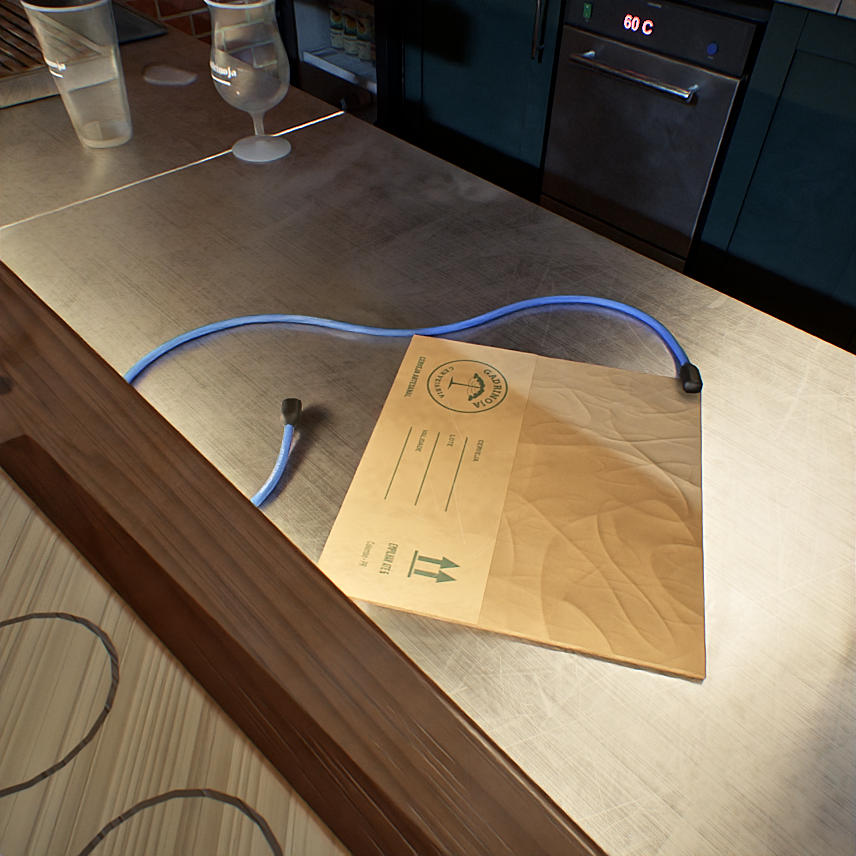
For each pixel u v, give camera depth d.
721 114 1.680
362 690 0.247
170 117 0.962
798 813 0.386
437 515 0.511
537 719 0.417
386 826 0.218
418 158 0.895
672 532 0.504
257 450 0.557
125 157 0.882
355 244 0.760
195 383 0.608
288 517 0.513
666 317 0.681
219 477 0.312
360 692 0.246
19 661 0.239
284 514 0.515
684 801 0.389
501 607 0.462
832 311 1.714
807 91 1.548
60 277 0.709
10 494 0.287
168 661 0.240
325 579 0.278
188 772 0.216
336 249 0.752
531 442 0.561
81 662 0.239
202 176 0.854
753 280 1.825
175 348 0.639
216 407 0.589
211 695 0.245
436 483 0.531
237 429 0.572
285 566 0.280
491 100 2.145
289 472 0.542
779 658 0.446
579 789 0.392
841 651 0.450
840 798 0.392
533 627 0.452
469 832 0.218
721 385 0.616
